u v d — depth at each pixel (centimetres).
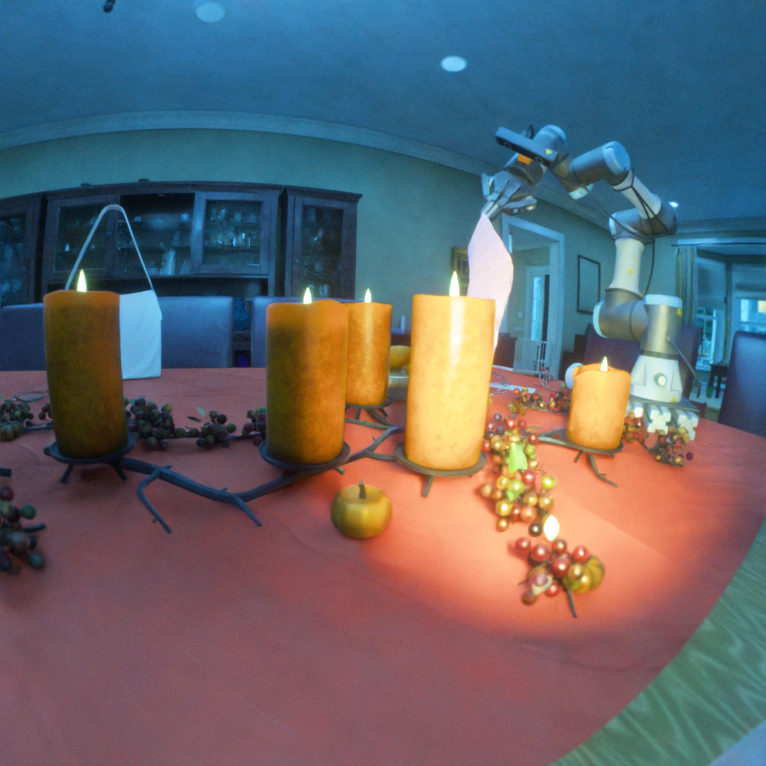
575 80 142.9
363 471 35.7
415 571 20.0
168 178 245.0
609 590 15.0
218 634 14.3
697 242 283.8
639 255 56.0
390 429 43.5
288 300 114.9
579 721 7.4
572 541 21.0
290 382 29.7
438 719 9.5
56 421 25.5
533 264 618.9
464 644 13.6
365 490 24.8
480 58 151.7
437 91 199.9
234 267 242.1
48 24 88.8
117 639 12.5
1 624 10.4
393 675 12.2
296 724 9.6
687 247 288.8
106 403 27.4
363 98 221.4
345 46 158.7
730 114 86.1
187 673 11.5
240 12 123.5
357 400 51.6
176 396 65.1
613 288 59.7
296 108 239.3
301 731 9.2
